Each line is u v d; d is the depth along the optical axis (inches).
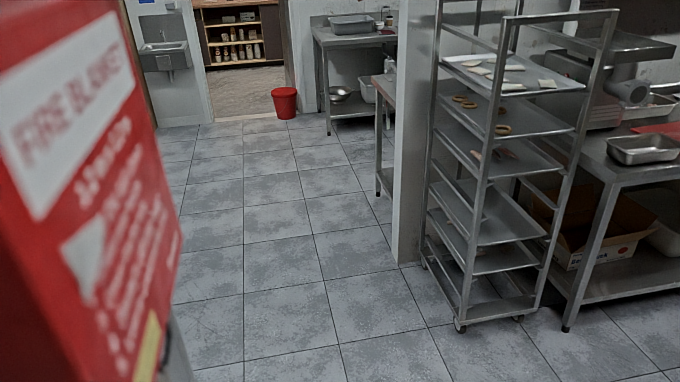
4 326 10.53
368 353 80.51
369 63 183.16
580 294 77.50
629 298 89.72
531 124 66.49
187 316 90.05
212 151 158.60
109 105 16.59
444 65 73.79
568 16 53.27
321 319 87.99
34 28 11.69
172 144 165.32
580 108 73.00
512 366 77.00
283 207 124.44
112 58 17.63
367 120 178.68
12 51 10.49
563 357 78.20
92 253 13.24
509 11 76.57
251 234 113.82
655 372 74.98
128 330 15.55
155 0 156.71
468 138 77.89
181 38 164.33
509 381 74.51
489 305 81.49
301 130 172.27
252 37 250.85
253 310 90.80
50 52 12.41
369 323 86.63
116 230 15.65
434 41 73.55
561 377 74.79
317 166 145.36
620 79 67.93
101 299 13.65
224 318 89.20
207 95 177.04
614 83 68.99
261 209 123.97
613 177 64.27
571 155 64.85
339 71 182.44
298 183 136.00
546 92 58.96
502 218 77.94
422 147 87.08
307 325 86.79
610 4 79.48
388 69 110.73
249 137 168.27
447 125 81.97
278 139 165.60
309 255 105.54
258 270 101.53
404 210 94.13
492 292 92.65
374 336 83.82
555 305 88.85
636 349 79.07
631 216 88.18
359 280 97.36
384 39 151.77
